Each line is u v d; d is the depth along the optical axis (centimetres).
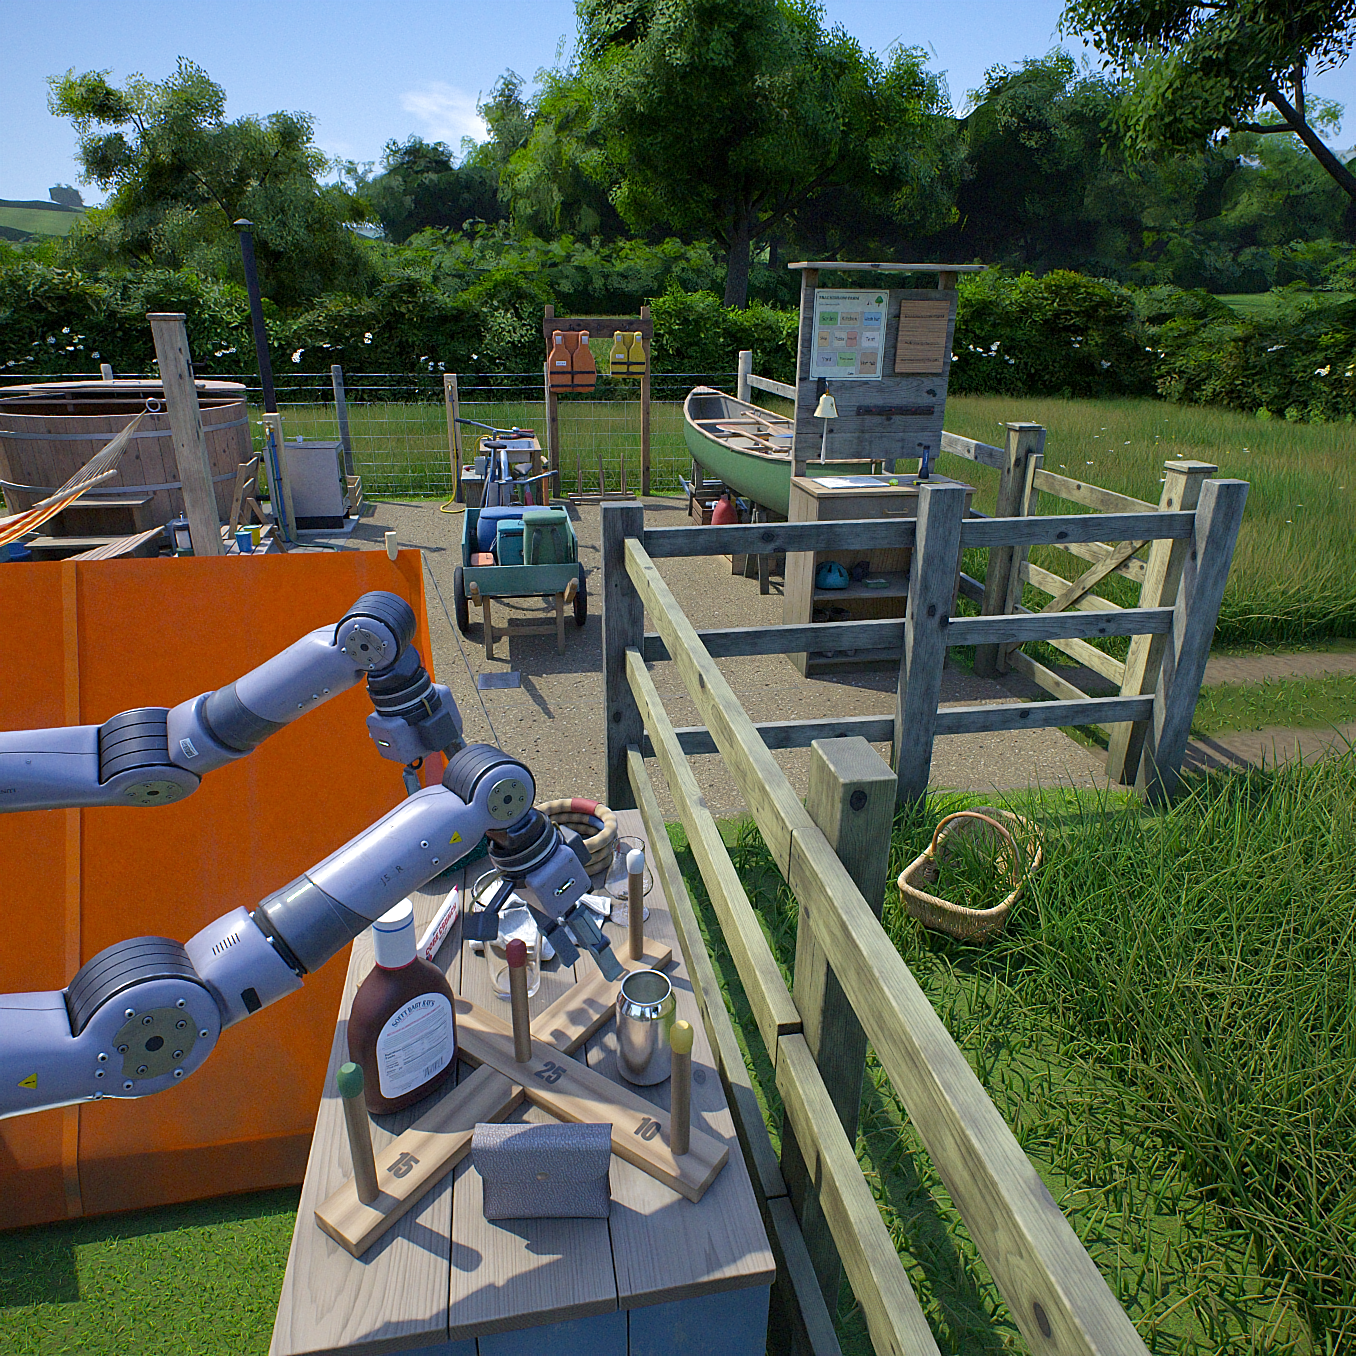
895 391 450.3
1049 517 303.3
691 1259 83.8
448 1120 95.1
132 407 765.9
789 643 301.4
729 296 2633.6
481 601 455.2
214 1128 186.5
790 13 2442.5
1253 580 509.0
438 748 96.5
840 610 481.2
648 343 827.2
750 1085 168.2
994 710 326.2
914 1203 191.8
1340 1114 178.2
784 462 530.7
